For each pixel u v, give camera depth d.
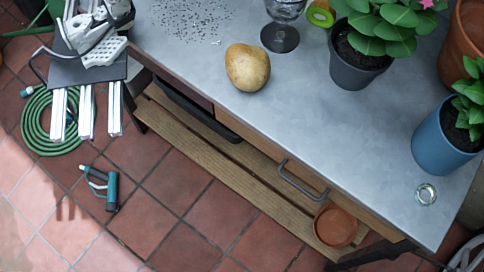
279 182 1.275
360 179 0.631
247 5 0.758
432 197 0.608
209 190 1.460
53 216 1.410
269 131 0.661
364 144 0.654
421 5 0.477
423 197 0.619
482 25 0.658
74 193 1.446
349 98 0.685
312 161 0.642
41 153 1.488
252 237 1.397
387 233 0.685
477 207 1.245
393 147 0.652
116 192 1.428
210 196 1.452
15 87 1.617
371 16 0.501
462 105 0.510
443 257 1.361
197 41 0.726
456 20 0.577
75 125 1.534
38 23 1.685
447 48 0.642
